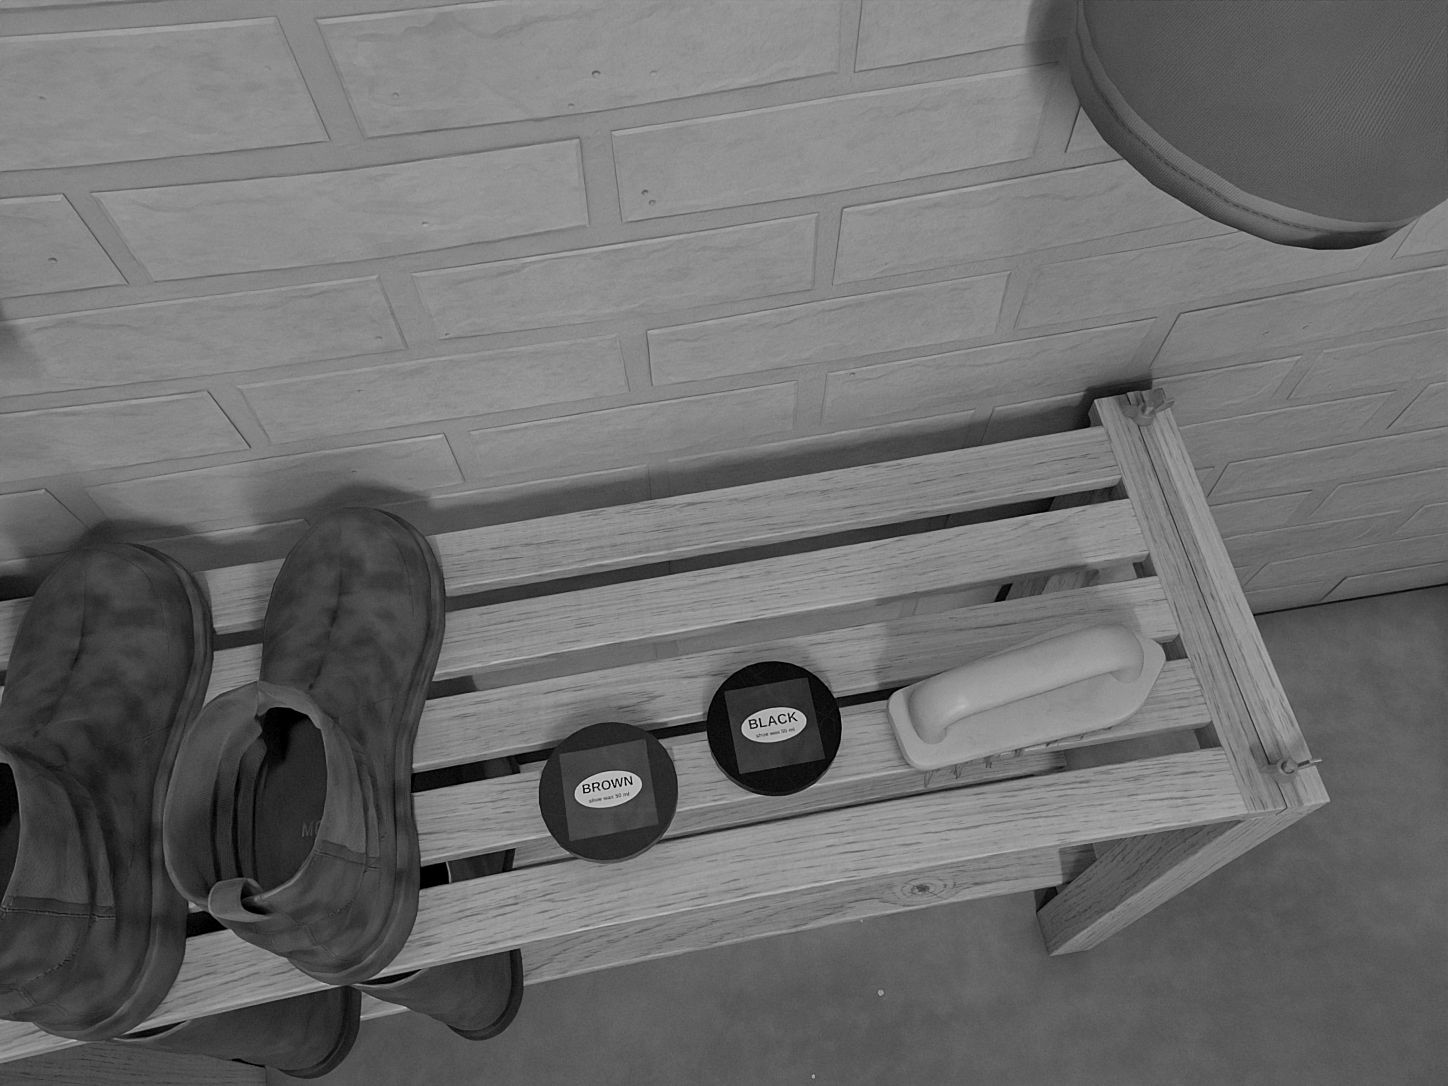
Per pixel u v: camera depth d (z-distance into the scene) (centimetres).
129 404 70.7
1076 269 75.0
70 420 71.2
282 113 55.0
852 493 82.7
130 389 69.9
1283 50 44.7
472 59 54.0
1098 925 107.6
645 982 121.5
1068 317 79.3
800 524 81.8
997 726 72.1
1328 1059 118.8
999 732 72.0
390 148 57.7
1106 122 51.2
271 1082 118.5
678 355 75.2
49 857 58.2
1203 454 100.1
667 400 79.4
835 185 64.6
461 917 71.5
